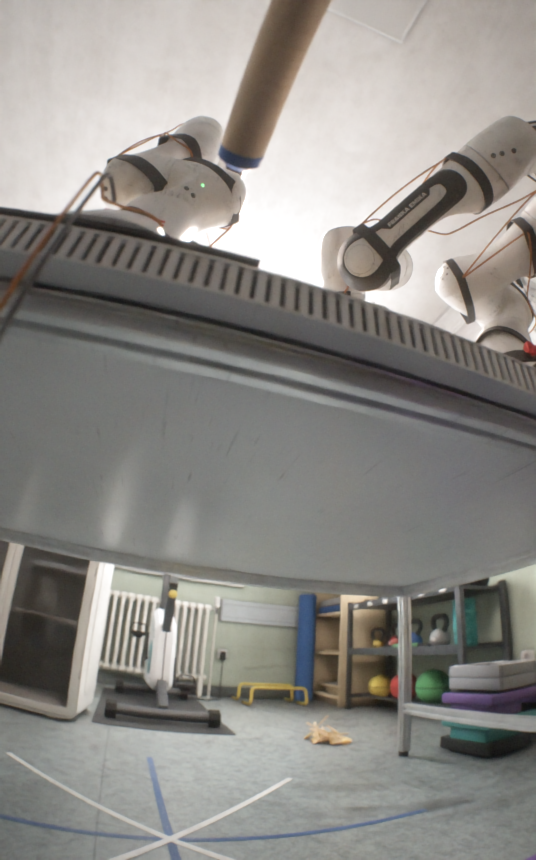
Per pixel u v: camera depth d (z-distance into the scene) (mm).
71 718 1395
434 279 2756
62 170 2088
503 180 534
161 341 320
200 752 1252
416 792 869
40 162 2018
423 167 2025
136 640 2806
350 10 1283
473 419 392
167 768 1018
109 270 282
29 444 603
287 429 511
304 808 792
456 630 1983
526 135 476
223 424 510
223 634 3060
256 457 586
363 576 1388
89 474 695
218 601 3081
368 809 776
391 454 554
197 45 1488
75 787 723
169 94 1723
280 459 587
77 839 483
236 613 3158
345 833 642
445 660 2305
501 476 601
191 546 1118
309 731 1763
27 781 671
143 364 411
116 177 557
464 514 766
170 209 514
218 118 1857
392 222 582
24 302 290
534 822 550
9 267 274
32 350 394
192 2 1284
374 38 1417
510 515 768
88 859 425
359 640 2882
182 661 2851
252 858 525
